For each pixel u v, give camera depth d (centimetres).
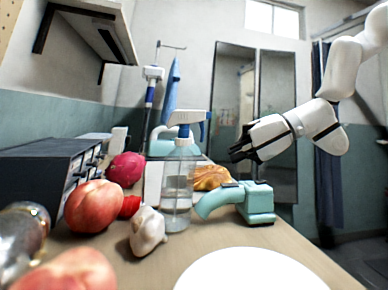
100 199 36.0
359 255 181.1
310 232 190.5
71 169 41.9
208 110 183.1
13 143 46.6
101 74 106.4
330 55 60.9
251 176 181.4
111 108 150.4
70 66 70.3
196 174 59.2
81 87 83.6
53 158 39.3
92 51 90.2
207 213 42.1
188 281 26.9
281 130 55.4
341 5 271.9
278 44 224.1
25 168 37.7
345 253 182.5
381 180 231.5
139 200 43.6
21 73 45.7
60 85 65.1
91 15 54.5
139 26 178.7
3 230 21.7
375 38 57.7
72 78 73.4
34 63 49.8
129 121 160.5
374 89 258.9
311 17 249.2
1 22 35.6
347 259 174.5
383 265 168.8
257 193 44.7
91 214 34.6
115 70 144.1
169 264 30.4
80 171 47.7
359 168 224.8
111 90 141.0
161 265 30.0
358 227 208.6
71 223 34.8
